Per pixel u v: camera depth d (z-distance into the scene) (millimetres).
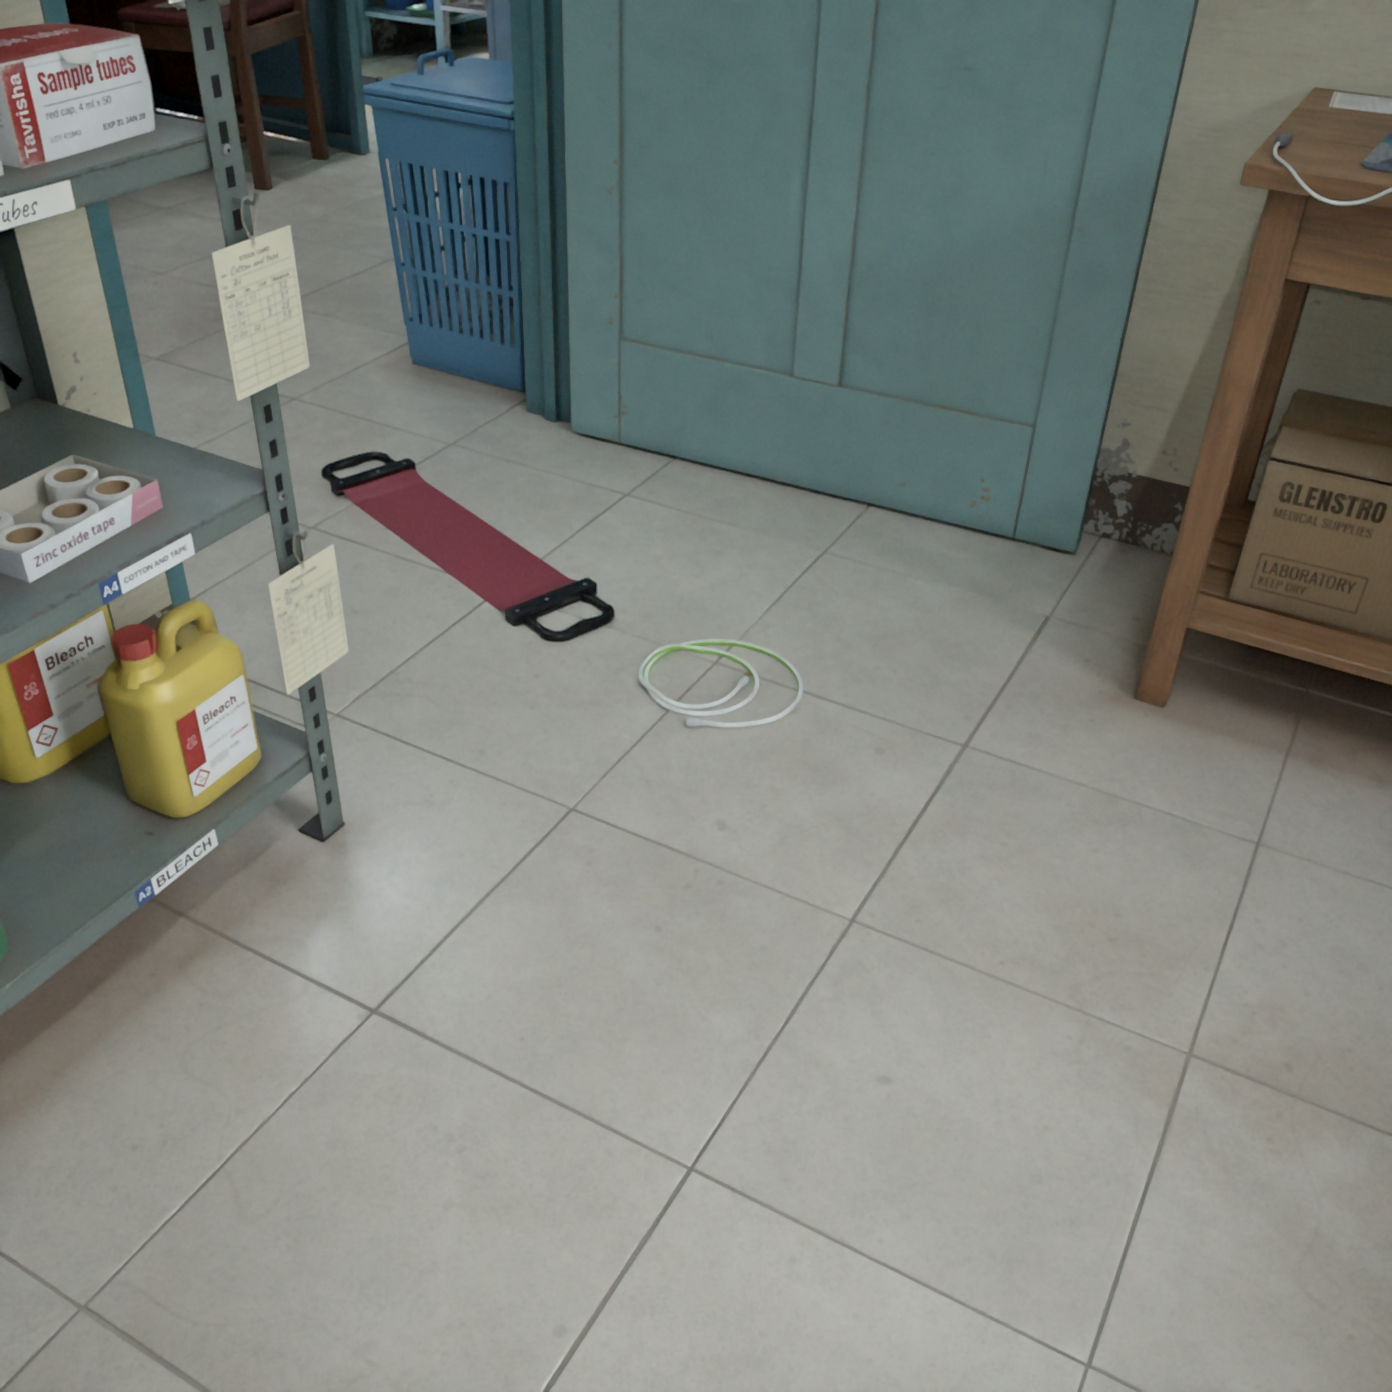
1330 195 1582
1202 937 1663
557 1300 1260
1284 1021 1558
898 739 1970
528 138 2526
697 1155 1394
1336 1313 1271
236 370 1359
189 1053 1477
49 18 1533
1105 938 1657
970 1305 1268
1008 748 1960
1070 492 2356
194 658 1525
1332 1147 1421
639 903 1683
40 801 1593
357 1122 1411
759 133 2284
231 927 1630
